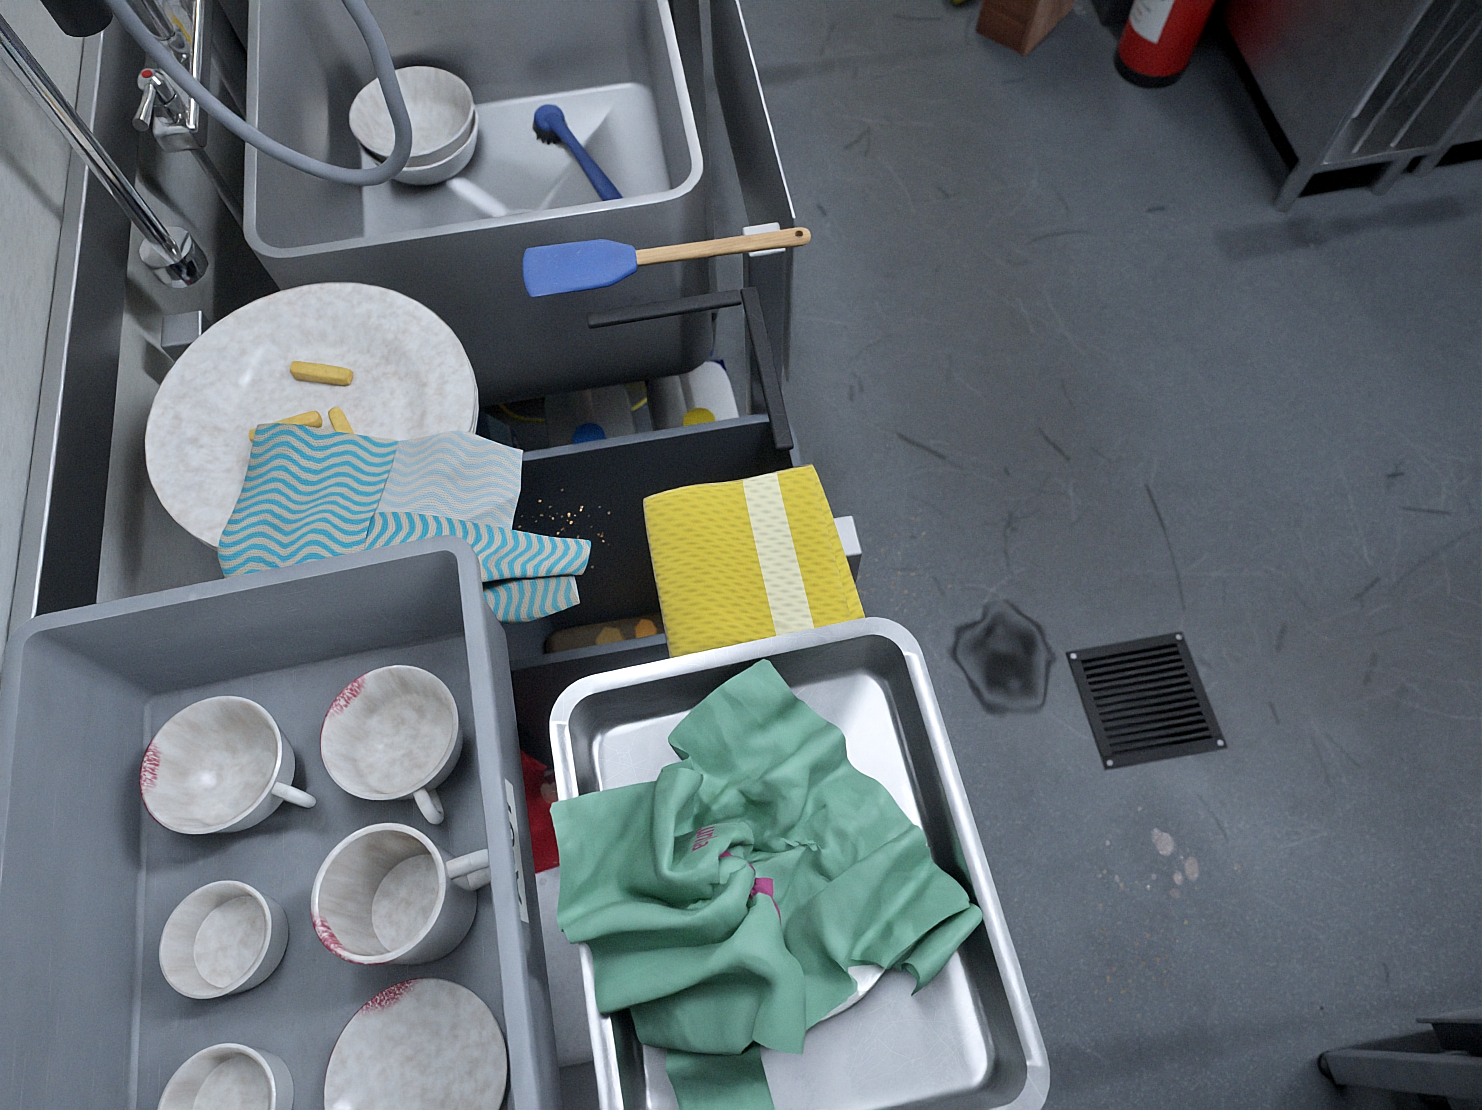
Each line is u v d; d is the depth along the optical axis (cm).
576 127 141.7
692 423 140.4
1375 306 200.0
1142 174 215.8
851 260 208.1
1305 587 175.6
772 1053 66.5
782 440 85.4
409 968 69.0
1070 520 182.1
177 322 97.3
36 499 77.5
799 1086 65.7
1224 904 154.4
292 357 88.7
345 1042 66.0
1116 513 182.4
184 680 76.3
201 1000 68.5
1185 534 180.4
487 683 63.2
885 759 74.4
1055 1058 146.2
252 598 67.4
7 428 77.6
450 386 85.5
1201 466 186.0
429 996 67.1
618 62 141.6
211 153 125.7
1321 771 162.4
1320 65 189.2
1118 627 173.3
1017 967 62.5
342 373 86.4
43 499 77.5
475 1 130.1
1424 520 180.4
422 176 132.2
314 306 89.4
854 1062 66.2
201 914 69.6
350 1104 64.7
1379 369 193.8
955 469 187.0
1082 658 170.8
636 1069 65.9
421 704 75.0
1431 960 150.6
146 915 70.9
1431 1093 121.3
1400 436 187.6
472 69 138.6
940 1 239.8
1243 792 161.3
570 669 115.7
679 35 143.1
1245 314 200.0
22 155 86.0
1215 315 200.1
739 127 130.2
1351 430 188.4
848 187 216.4
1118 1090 144.4
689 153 100.6
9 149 84.3
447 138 137.1
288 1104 64.8
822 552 81.0
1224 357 195.9
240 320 88.7
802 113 225.8
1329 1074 143.7
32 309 83.5
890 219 212.4
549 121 137.2
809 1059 66.3
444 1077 65.7
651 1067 66.4
